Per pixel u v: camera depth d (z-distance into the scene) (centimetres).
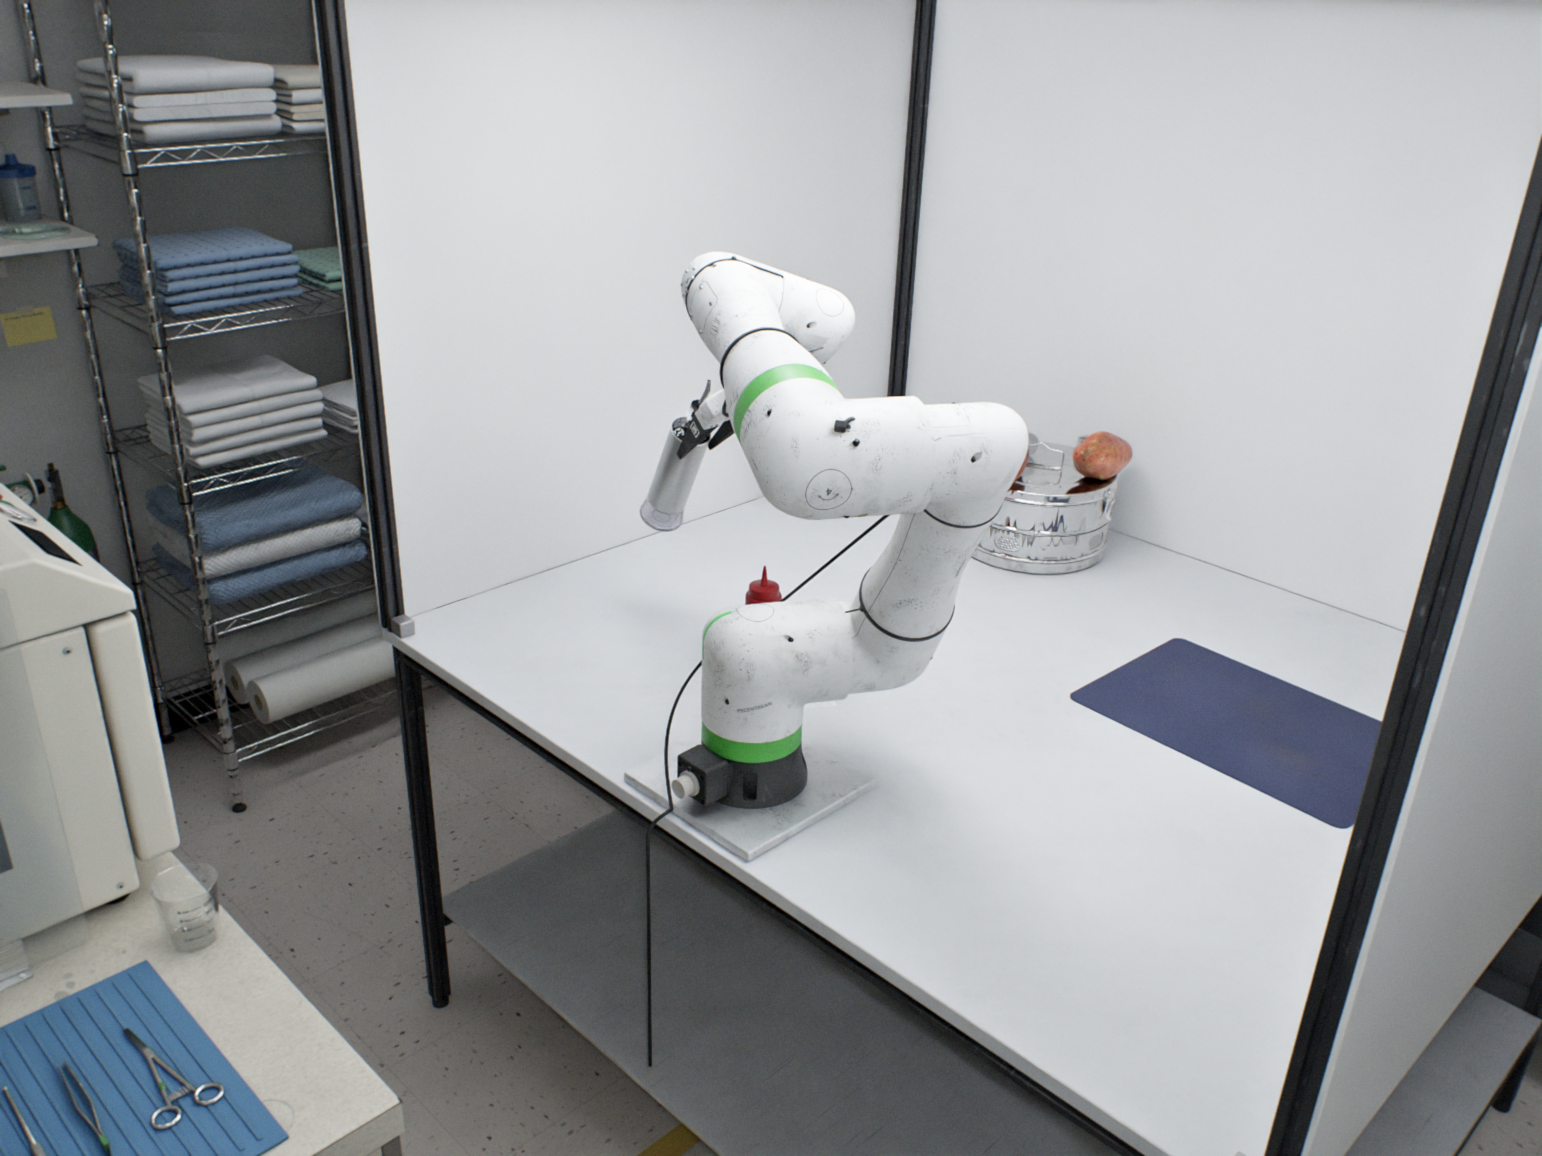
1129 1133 130.2
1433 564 93.2
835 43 248.2
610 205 223.6
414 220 198.8
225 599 291.6
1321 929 157.6
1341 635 227.2
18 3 258.2
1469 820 117.2
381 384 200.6
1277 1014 144.6
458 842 299.1
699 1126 201.1
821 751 186.3
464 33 194.6
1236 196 228.4
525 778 322.8
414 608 222.3
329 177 317.3
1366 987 109.6
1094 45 239.0
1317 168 217.4
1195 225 235.2
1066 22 241.6
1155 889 163.4
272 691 307.6
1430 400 215.2
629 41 215.5
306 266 288.9
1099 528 246.0
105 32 234.3
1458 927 131.0
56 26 266.7
